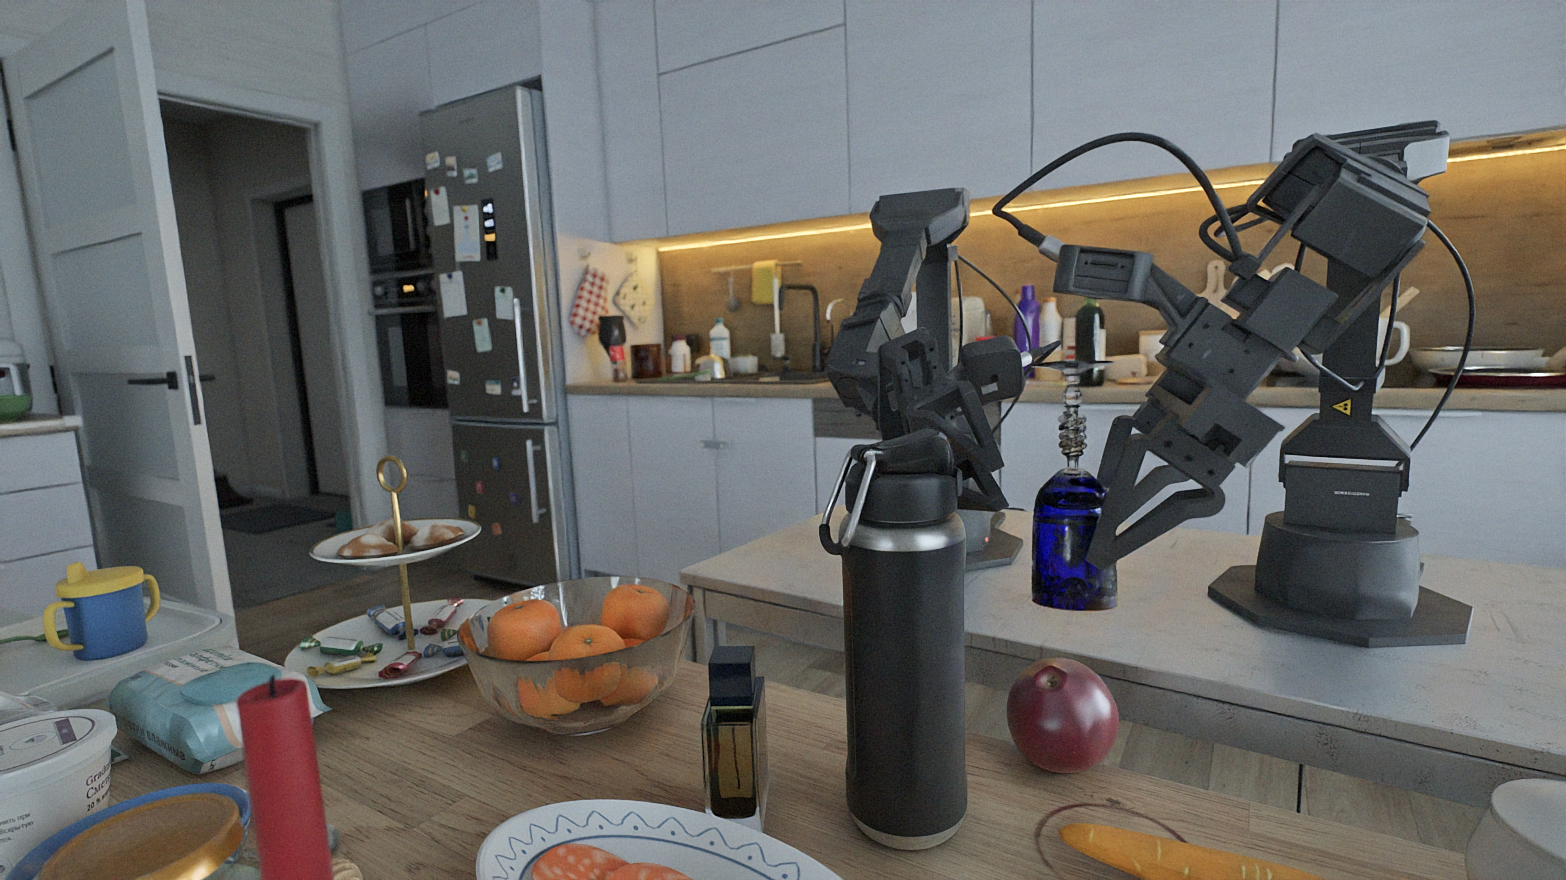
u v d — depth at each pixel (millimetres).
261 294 5265
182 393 2169
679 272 3354
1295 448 745
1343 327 388
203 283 5424
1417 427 1648
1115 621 739
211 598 2261
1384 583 694
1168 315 407
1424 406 1619
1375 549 691
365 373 3602
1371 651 654
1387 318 1820
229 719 603
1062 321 2536
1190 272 2330
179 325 2143
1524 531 1580
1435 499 1649
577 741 632
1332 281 686
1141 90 2072
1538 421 1546
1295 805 1683
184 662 684
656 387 2732
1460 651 648
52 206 2529
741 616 900
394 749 630
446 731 656
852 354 665
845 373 654
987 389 635
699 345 3349
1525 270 1941
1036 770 567
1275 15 1898
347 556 721
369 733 657
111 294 2377
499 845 463
